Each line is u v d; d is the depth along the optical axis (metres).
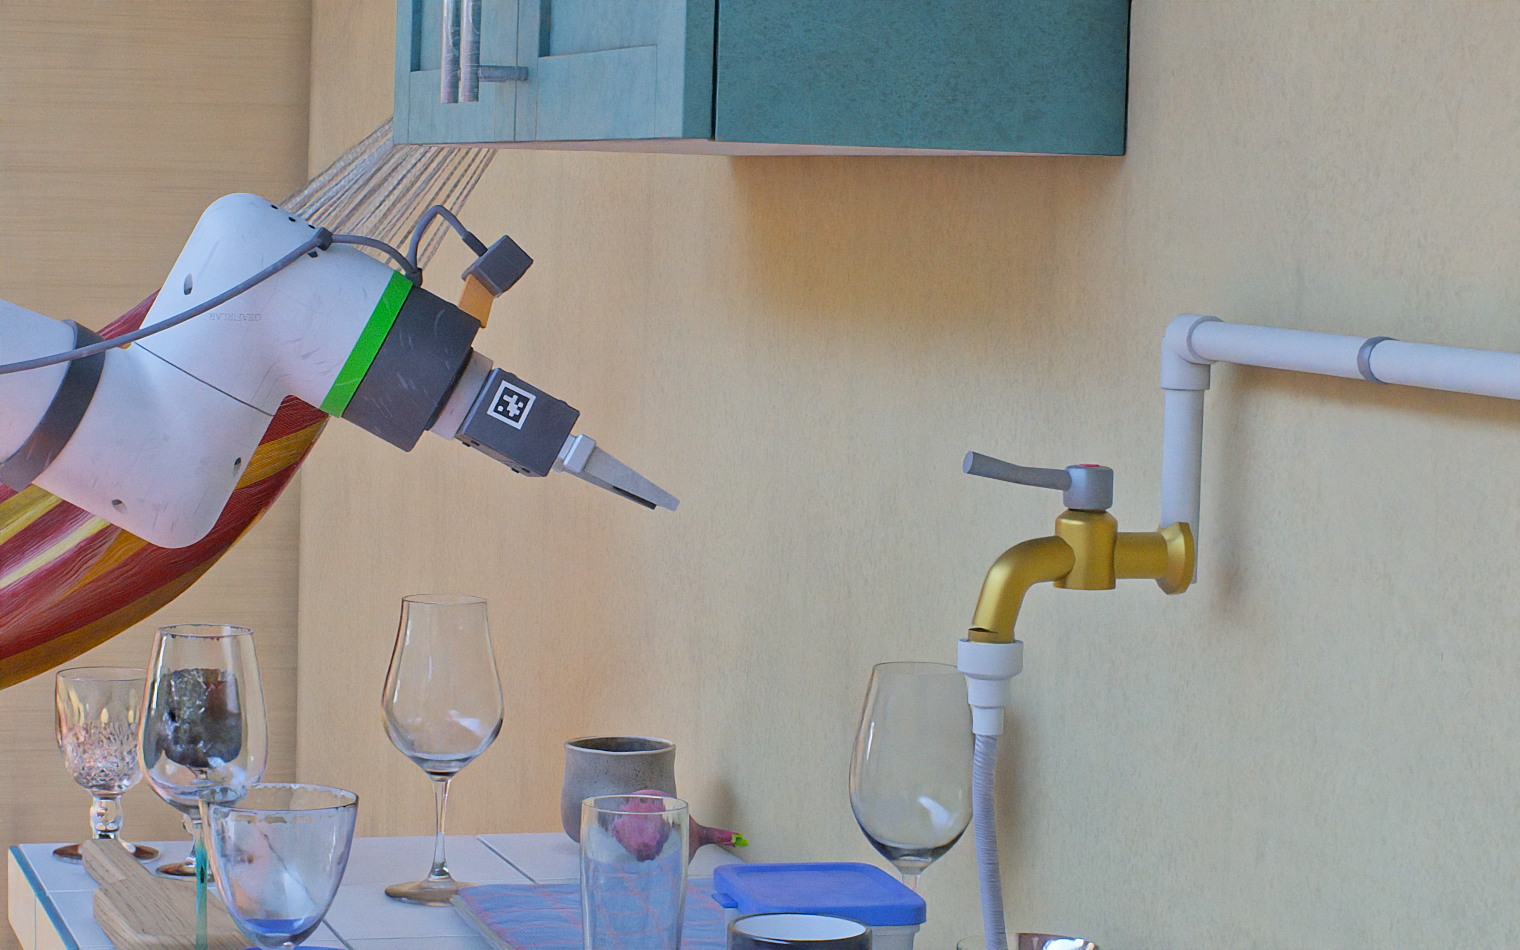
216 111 4.493
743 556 2.803
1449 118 1.732
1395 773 1.784
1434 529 1.747
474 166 3.667
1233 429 1.965
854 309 2.558
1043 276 2.225
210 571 4.542
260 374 2.288
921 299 2.429
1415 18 1.764
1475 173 1.708
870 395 2.526
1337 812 1.844
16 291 4.435
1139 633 2.084
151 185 4.476
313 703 4.485
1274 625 1.916
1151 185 2.070
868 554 2.529
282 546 4.568
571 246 3.300
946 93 2.064
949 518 2.378
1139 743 2.083
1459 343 1.723
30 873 2.639
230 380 2.278
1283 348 1.812
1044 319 2.223
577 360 3.278
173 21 4.466
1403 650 1.777
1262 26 1.930
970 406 2.342
